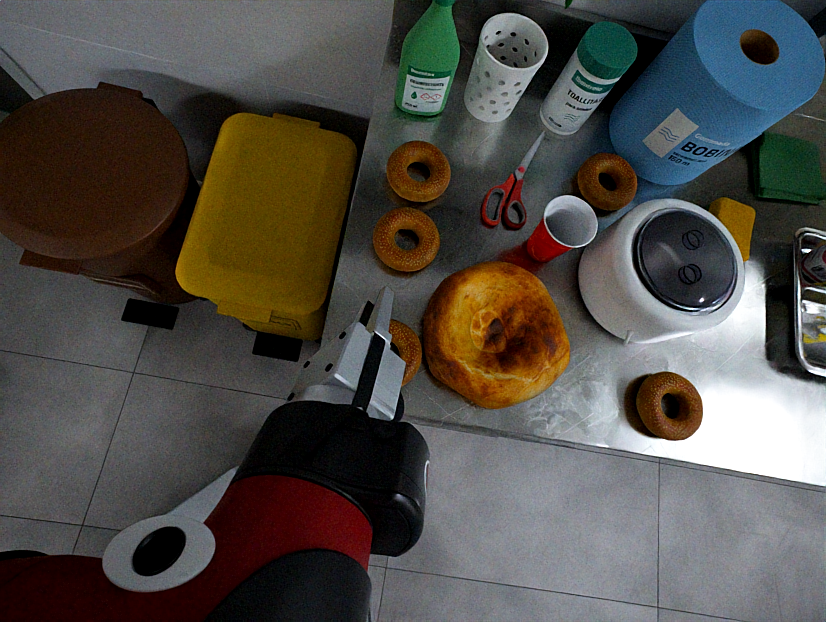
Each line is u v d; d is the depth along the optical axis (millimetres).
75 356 1446
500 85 705
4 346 1427
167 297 1353
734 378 740
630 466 1594
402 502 228
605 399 702
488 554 1462
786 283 798
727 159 849
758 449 715
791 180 842
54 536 1322
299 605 177
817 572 1589
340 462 237
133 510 1363
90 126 959
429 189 715
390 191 741
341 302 685
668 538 1550
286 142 1020
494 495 1510
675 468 1613
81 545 1325
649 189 809
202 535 195
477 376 633
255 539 194
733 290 634
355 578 203
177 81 1114
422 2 774
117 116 980
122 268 1054
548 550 1489
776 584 1560
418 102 748
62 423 1395
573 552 1498
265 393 1495
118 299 1506
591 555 1503
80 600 182
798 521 1625
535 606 1442
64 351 1446
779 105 618
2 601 183
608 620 1461
